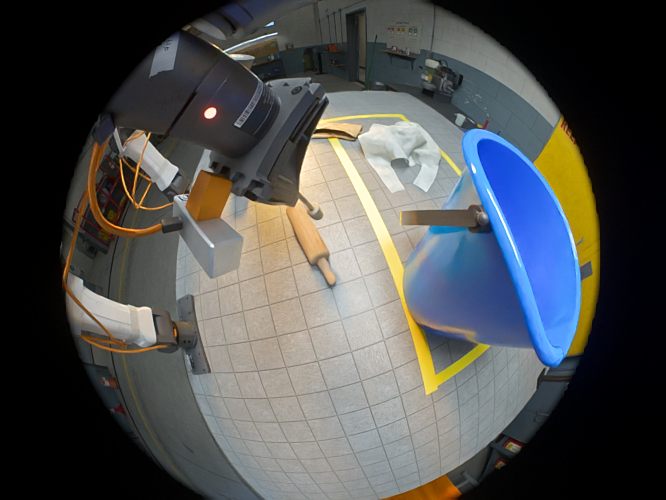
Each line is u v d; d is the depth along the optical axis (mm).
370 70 1775
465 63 404
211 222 95
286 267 344
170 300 1089
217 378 261
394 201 385
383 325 293
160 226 78
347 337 290
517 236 177
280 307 316
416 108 614
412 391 238
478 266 100
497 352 230
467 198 108
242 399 245
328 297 318
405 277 299
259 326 304
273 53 2757
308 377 266
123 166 1619
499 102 426
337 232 364
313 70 3615
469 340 152
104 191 1109
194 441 530
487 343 118
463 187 116
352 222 370
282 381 263
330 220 375
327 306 312
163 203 1600
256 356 282
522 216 153
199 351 274
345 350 281
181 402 723
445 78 634
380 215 373
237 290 332
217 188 91
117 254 1453
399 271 326
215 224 95
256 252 360
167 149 2599
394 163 434
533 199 118
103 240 1406
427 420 203
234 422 218
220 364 274
